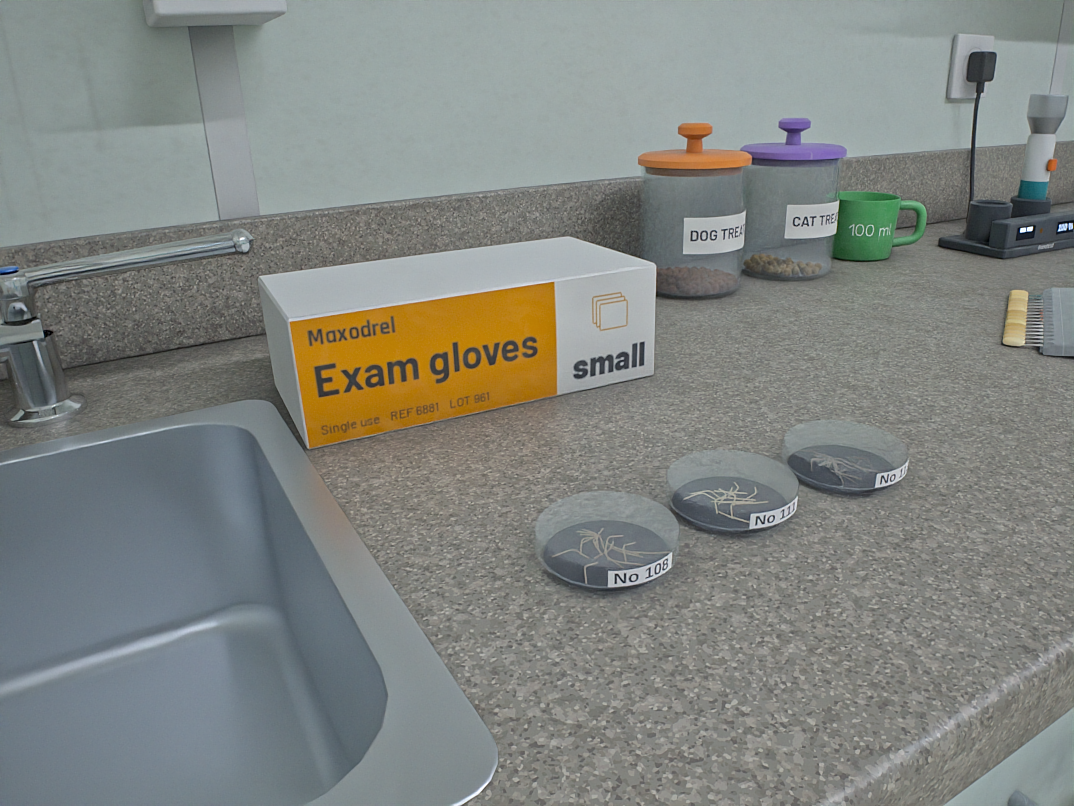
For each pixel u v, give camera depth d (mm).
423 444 455
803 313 680
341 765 420
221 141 621
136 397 541
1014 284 757
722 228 704
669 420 475
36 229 577
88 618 498
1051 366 541
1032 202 910
